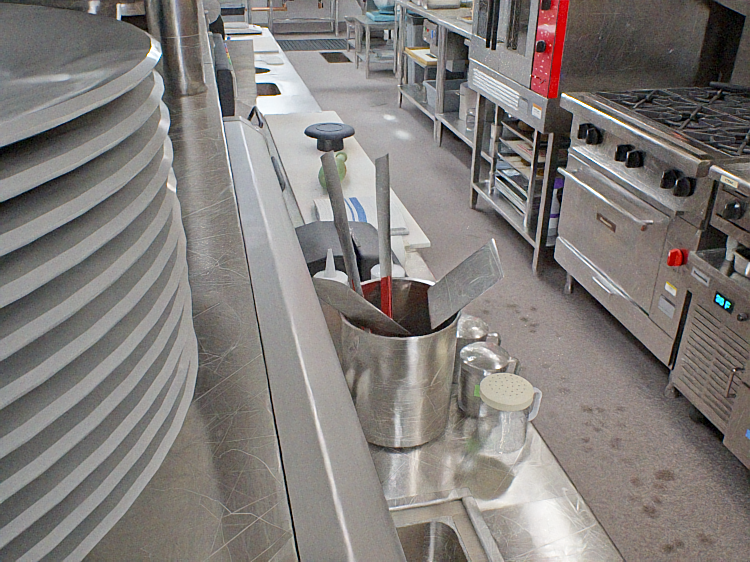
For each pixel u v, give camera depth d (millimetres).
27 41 204
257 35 4227
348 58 8516
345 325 950
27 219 117
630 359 2848
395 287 1056
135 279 153
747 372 2039
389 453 990
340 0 10245
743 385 2061
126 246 147
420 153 5227
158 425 164
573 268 3113
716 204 2151
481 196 4455
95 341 135
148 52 160
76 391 132
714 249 2249
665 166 2412
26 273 117
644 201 2552
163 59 570
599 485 2219
